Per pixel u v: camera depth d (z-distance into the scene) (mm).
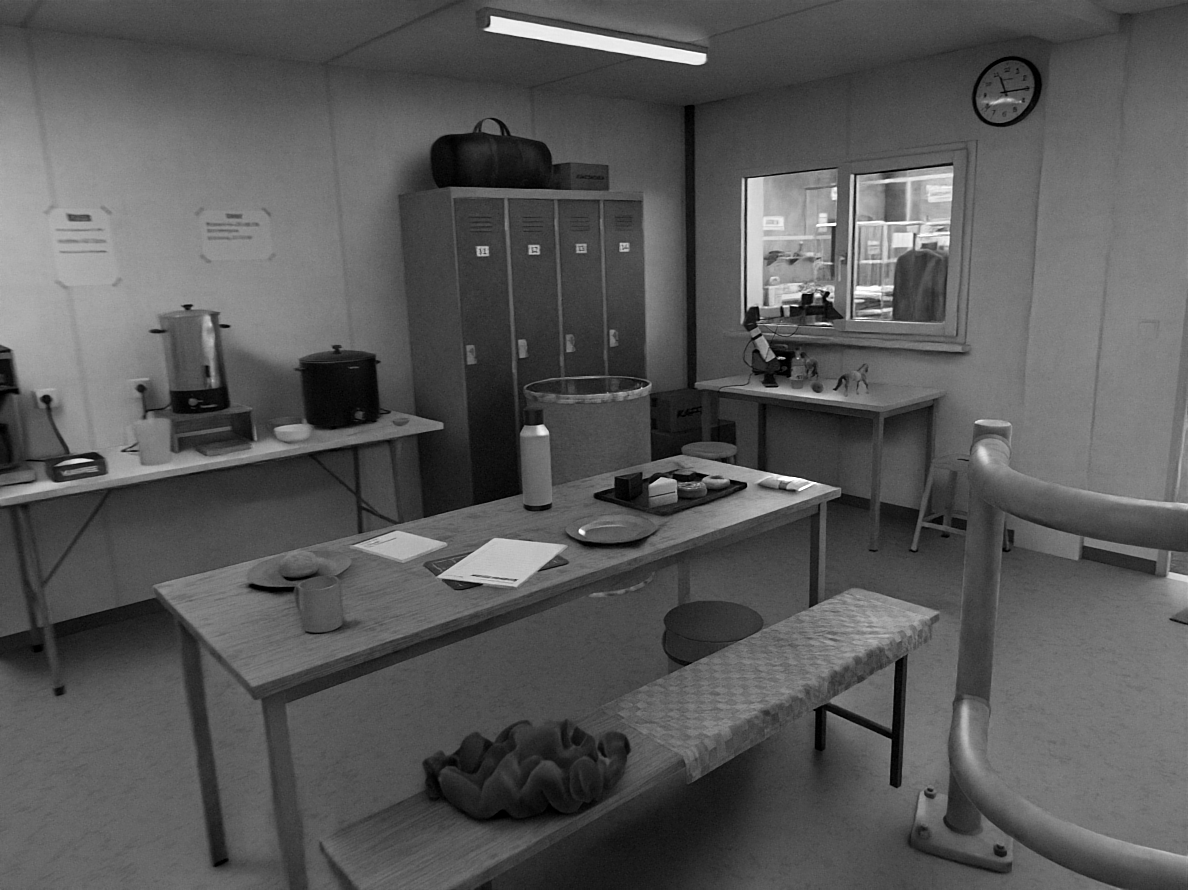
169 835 2294
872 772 2463
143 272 3574
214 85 3648
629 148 5178
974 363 4295
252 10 3079
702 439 4986
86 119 3368
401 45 3652
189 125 3607
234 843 2253
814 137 4778
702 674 2095
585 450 3654
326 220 4042
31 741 2778
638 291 4702
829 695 2065
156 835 2296
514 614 1930
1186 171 3493
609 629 3460
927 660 3113
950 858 2100
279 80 3816
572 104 4861
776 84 4809
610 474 2905
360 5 3063
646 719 1902
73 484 2972
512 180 4207
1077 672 2990
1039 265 3942
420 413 4436
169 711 2937
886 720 2730
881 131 4470
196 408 3480
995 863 2054
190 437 3727
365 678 3122
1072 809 2274
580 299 4447
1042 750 2541
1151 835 2165
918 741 2609
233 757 2648
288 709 2923
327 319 4114
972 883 2024
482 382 4130
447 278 4019
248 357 3899
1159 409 3706
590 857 2155
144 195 3536
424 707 2906
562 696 2947
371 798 2423
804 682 2035
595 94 4923
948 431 4459
